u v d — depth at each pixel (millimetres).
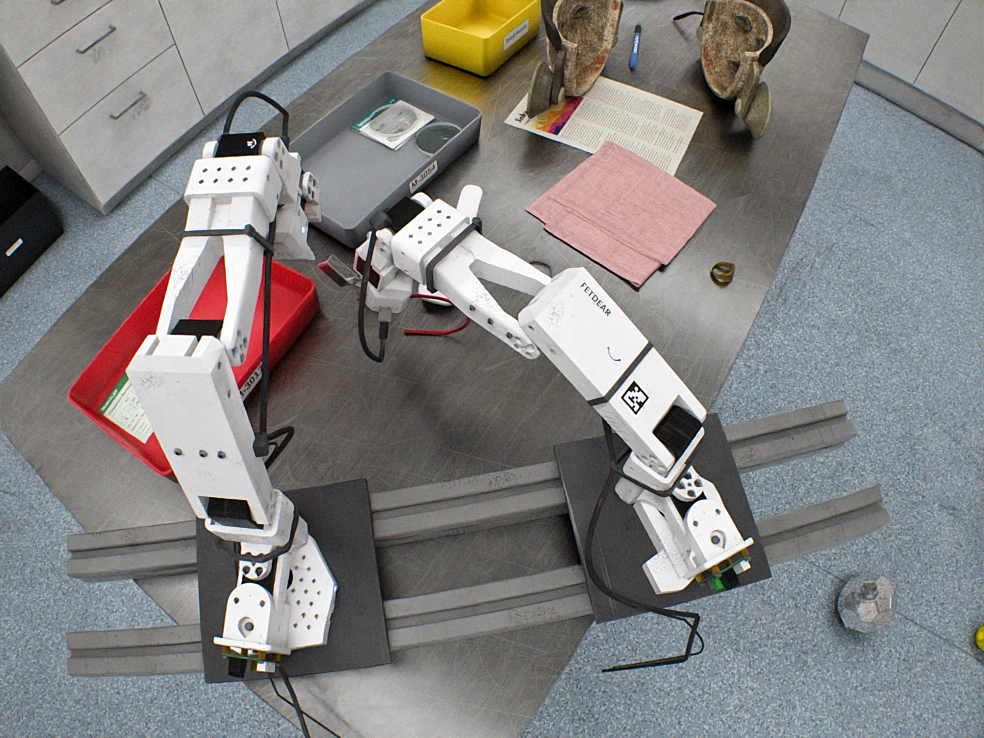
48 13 1336
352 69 885
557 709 1255
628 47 909
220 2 1825
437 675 498
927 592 1330
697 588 485
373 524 521
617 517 516
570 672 1293
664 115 826
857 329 1708
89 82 1575
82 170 1722
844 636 1297
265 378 371
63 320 676
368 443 600
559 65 722
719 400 1605
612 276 692
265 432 372
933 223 1925
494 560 545
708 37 835
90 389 605
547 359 642
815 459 1518
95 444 599
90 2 1426
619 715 1243
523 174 769
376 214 445
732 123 822
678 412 411
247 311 349
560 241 716
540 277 430
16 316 1771
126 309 681
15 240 1756
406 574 540
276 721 1237
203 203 359
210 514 381
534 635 513
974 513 1421
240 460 347
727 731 1212
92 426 609
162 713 1231
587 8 777
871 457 1515
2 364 1684
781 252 709
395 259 452
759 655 1291
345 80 872
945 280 1802
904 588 1340
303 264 705
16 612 1323
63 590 1360
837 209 1940
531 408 616
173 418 327
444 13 878
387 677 497
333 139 798
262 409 369
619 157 775
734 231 724
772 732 1202
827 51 933
